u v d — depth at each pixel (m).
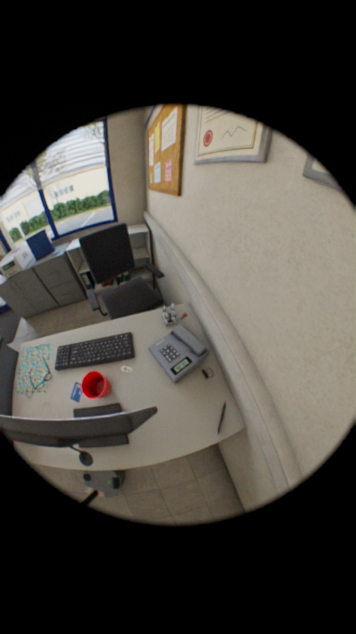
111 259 1.026
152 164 0.691
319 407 0.137
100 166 0.821
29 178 0.493
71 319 1.533
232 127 0.110
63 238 1.259
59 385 0.445
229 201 0.266
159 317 0.707
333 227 0.086
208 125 0.148
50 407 0.373
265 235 0.214
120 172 0.951
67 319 1.528
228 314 0.431
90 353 0.543
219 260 0.402
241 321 0.372
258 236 0.232
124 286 1.204
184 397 0.479
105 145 0.648
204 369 0.552
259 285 0.275
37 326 1.413
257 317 0.304
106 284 1.783
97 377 0.464
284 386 0.234
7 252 0.926
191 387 0.504
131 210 1.380
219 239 0.367
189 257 0.622
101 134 0.514
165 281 1.316
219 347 0.442
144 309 1.054
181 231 0.624
